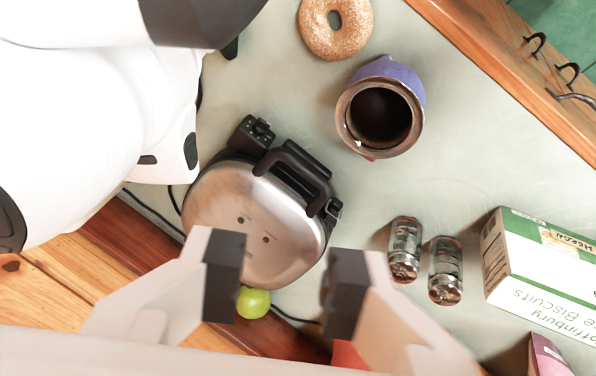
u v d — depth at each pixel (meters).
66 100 0.174
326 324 0.101
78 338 0.060
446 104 0.499
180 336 0.093
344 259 0.103
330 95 0.540
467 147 0.520
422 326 0.085
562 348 0.652
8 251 0.171
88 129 0.180
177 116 0.274
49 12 0.149
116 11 0.146
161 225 0.802
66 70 0.183
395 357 0.089
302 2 0.470
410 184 0.576
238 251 0.099
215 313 0.099
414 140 0.429
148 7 0.141
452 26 0.450
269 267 0.607
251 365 0.060
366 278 0.098
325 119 0.562
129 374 0.055
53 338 0.059
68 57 0.189
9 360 0.054
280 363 0.062
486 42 0.474
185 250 0.095
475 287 0.640
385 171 0.577
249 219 0.564
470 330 0.694
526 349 0.677
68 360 0.055
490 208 0.557
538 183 0.517
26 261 0.656
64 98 0.174
